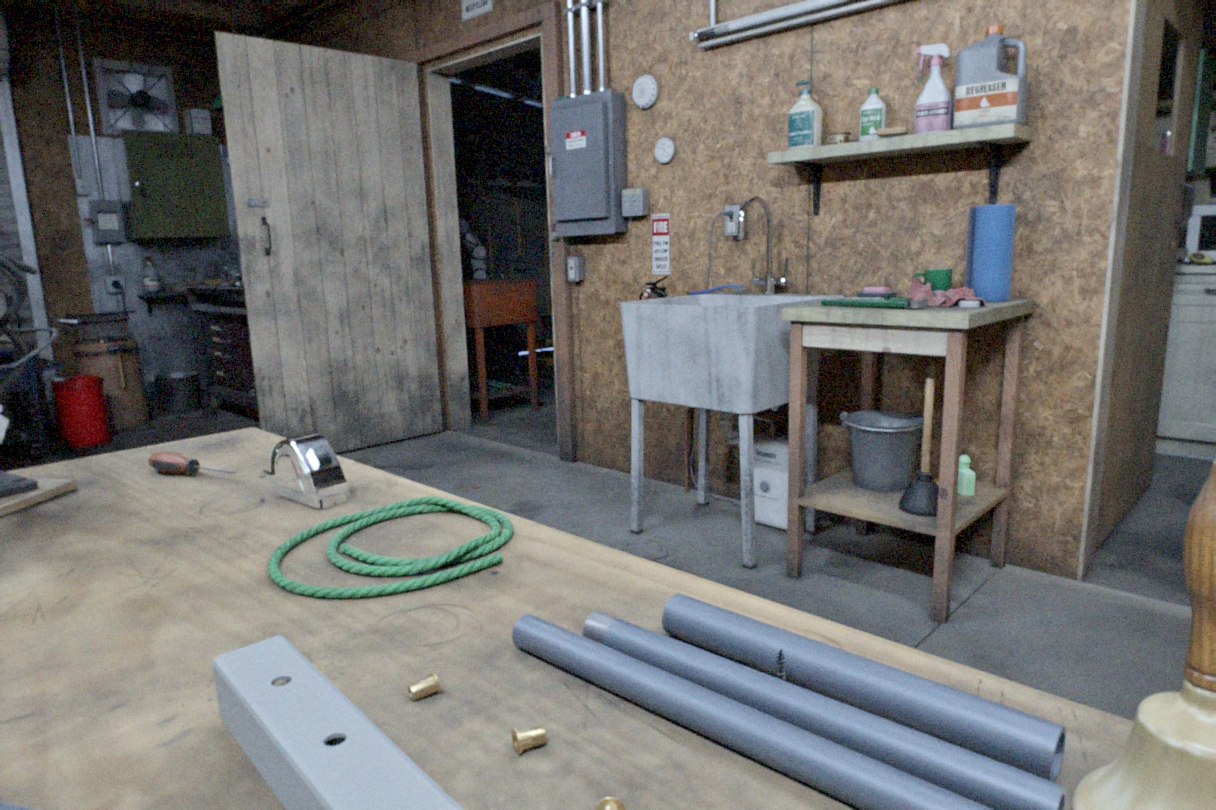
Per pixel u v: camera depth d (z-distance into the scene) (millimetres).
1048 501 2388
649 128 3236
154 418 5301
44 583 601
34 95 4856
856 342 2179
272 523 725
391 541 671
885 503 2322
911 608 2226
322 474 767
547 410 5169
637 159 3307
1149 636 2024
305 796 315
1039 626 2097
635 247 3395
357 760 320
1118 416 2569
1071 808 331
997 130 2167
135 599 568
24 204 4818
